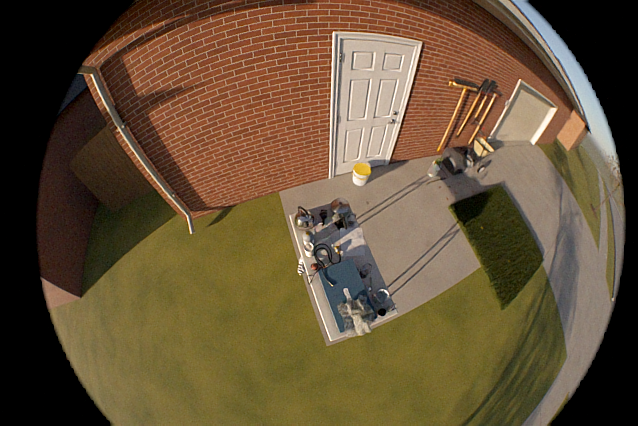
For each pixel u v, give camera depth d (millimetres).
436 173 3139
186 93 1252
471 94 2302
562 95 2340
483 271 2384
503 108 2721
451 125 2887
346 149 2729
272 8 913
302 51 1379
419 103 2320
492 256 2432
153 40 637
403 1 1006
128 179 2439
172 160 1749
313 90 1797
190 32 790
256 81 1492
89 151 1427
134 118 1096
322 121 2190
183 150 1732
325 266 1663
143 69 793
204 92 1344
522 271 2287
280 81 1587
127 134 1121
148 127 1275
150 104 1109
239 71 1334
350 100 2049
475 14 1006
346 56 1539
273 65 1414
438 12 1091
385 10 1109
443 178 3210
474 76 1970
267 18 985
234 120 1752
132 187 2623
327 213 1972
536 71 1714
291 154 2466
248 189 2693
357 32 1304
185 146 1707
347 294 1502
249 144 2089
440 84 2069
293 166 2659
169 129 1443
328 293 1503
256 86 1537
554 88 2104
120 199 2611
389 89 2027
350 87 1896
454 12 1054
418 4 1026
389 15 1164
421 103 2326
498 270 2338
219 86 1370
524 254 2398
